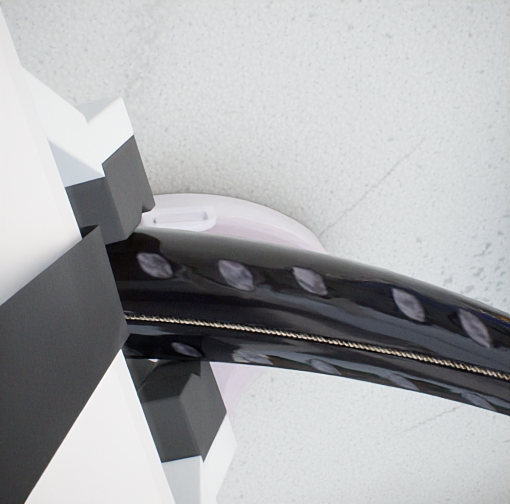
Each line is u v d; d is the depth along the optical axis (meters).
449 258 0.381
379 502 0.442
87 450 0.112
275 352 0.163
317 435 0.414
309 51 0.326
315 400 0.404
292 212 0.356
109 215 0.156
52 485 0.104
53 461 0.105
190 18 0.313
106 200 0.155
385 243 0.371
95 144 0.153
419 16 0.328
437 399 0.417
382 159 0.353
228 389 0.372
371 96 0.339
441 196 0.366
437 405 0.419
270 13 0.317
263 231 0.340
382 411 0.414
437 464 0.437
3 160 0.108
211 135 0.335
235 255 0.165
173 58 0.318
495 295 0.395
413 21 0.328
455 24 0.332
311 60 0.328
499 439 0.437
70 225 0.119
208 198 0.342
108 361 0.113
